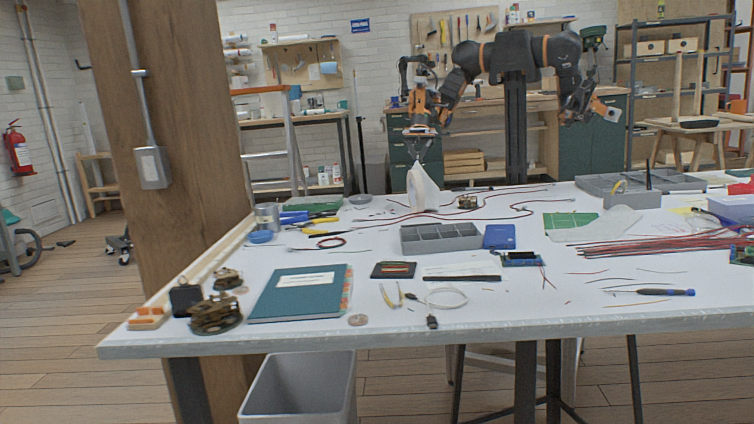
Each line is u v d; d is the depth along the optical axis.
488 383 1.724
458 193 1.503
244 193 1.564
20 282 3.228
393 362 1.911
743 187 1.198
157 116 1.262
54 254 3.819
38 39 4.540
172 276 1.388
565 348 1.481
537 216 1.189
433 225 1.090
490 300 0.767
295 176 2.068
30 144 4.361
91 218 5.008
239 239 1.183
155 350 0.725
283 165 5.136
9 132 4.130
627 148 4.414
